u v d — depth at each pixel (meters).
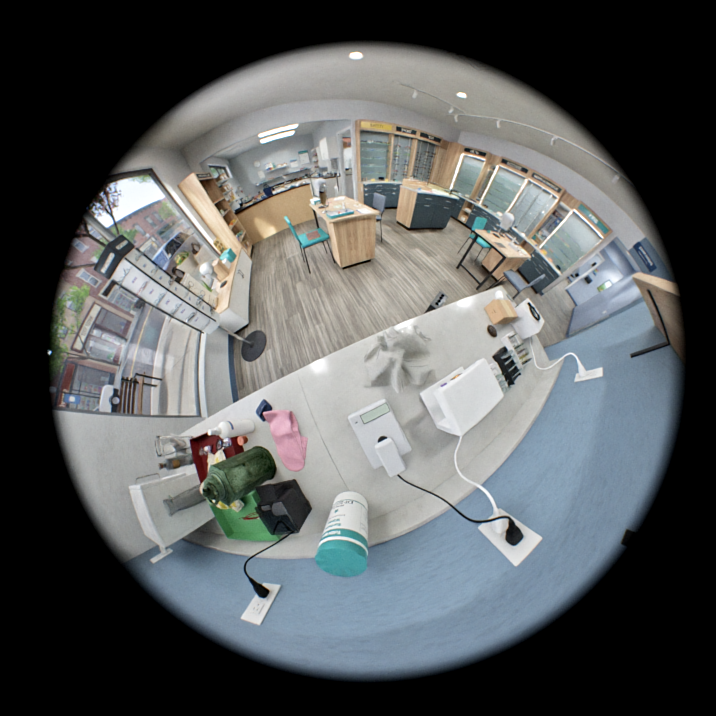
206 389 0.850
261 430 0.356
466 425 0.248
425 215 1.909
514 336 0.427
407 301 1.607
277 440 0.339
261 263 1.972
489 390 0.270
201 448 0.306
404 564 0.118
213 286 1.231
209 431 0.206
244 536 0.192
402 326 0.461
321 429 0.365
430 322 0.467
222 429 0.241
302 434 0.359
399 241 2.067
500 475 0.214
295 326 1.507
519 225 1.463
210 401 0.851
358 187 2.071
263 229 2.143
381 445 0.255
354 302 1.597
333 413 0.379
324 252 1.952
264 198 1.498
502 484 0.187
